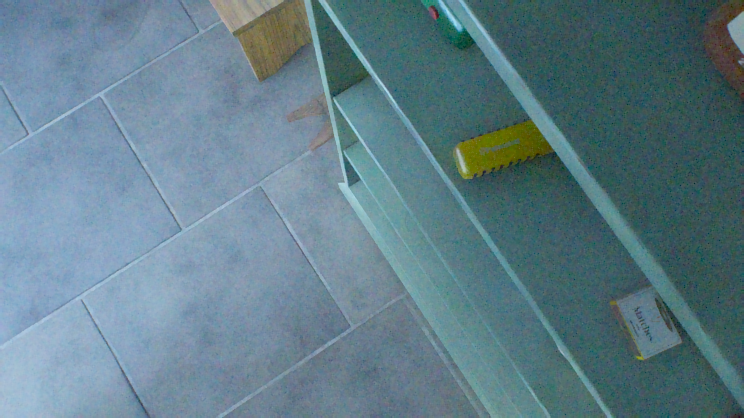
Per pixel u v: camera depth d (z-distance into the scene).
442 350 1.719
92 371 1.715
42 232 1.779
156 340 1.728
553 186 0.631
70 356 1.722
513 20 0.351
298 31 1.710
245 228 1.778
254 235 1.774
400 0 0.665
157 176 1.804
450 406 1.695
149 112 1.836
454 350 1.643
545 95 0.344
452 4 0.366
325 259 1.762
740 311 0.324
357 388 1.704
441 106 0.645
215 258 1.764
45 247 1.772
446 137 0.640
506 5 0.352
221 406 1.698
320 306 1.741
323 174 1.803
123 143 1.821
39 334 1.732
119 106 1.839
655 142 0.339
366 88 1.016
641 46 0.348
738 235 0.330
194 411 1.696
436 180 0.990
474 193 0.630
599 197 0.339
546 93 0.344
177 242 1.772
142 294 1.749
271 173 1.807
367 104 1.012
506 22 0.351
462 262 0.969
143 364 1.717
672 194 0.334
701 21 0.350
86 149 1.818
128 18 1.885
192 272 1.758
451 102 0.646
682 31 0.349
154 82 1.851
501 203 0.628
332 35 0.816
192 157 1.813
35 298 1.748
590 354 0.604
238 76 1.853
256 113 1.834
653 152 0.338
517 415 1.594
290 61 1.860
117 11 1.889
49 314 1.745
